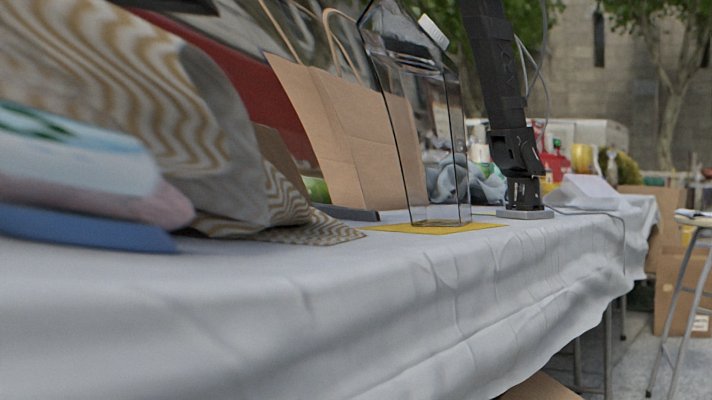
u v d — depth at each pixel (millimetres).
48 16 402
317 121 839
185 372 271
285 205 482
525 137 777
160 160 391
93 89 408
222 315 287
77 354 257
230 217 438
